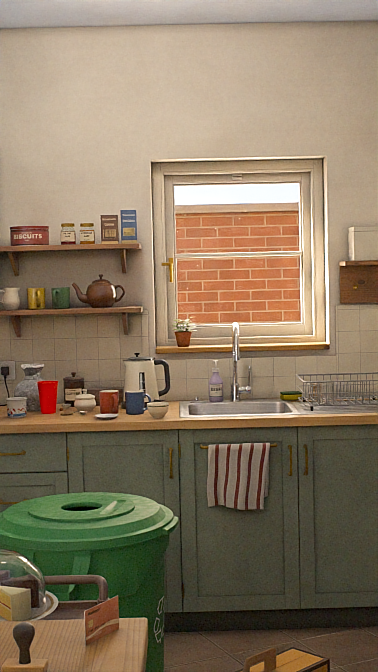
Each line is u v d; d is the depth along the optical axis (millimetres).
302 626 4161
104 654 1501
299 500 4064
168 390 4442
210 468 3988
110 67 4515
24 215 4555
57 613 2372
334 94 4535
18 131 4529
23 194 4548
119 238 4567
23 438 4034
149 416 4128
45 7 4156
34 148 4535
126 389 4364
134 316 4582
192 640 4058
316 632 4113
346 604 4096
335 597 4093
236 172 4653
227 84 4526
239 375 4606
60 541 2923
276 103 4534
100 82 4519
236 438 4044
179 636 4106
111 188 4551
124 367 4597
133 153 4542
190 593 4085
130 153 4542
